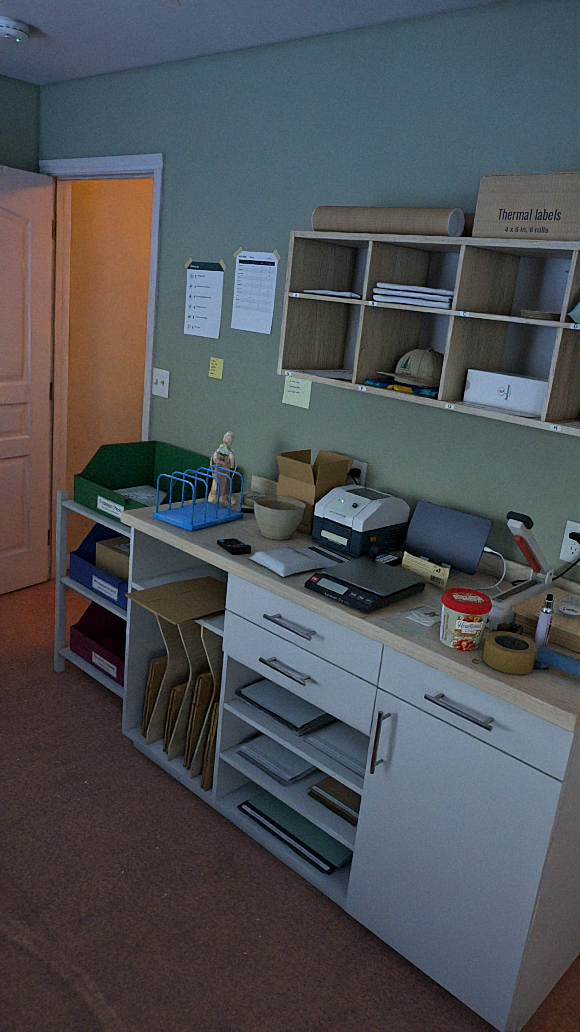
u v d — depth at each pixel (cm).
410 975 198.0
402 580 203.4
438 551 224.5
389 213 208.8
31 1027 174.2
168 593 248.2
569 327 173.9
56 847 228.7
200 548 224.7
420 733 181.0
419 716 180.6
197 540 229.9
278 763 232.2
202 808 252.3
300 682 200.3
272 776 229.3
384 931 197.9
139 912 208.6
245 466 297.6
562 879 177.0
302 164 258.0
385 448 250.6
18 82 351.0
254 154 272.2
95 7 242.5
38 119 361.9
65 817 241.6
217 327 297.3
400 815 188.8
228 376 297.2
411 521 231.8
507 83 206.4
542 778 160.6
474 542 219.3
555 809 159.5
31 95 356.7
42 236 363.7
